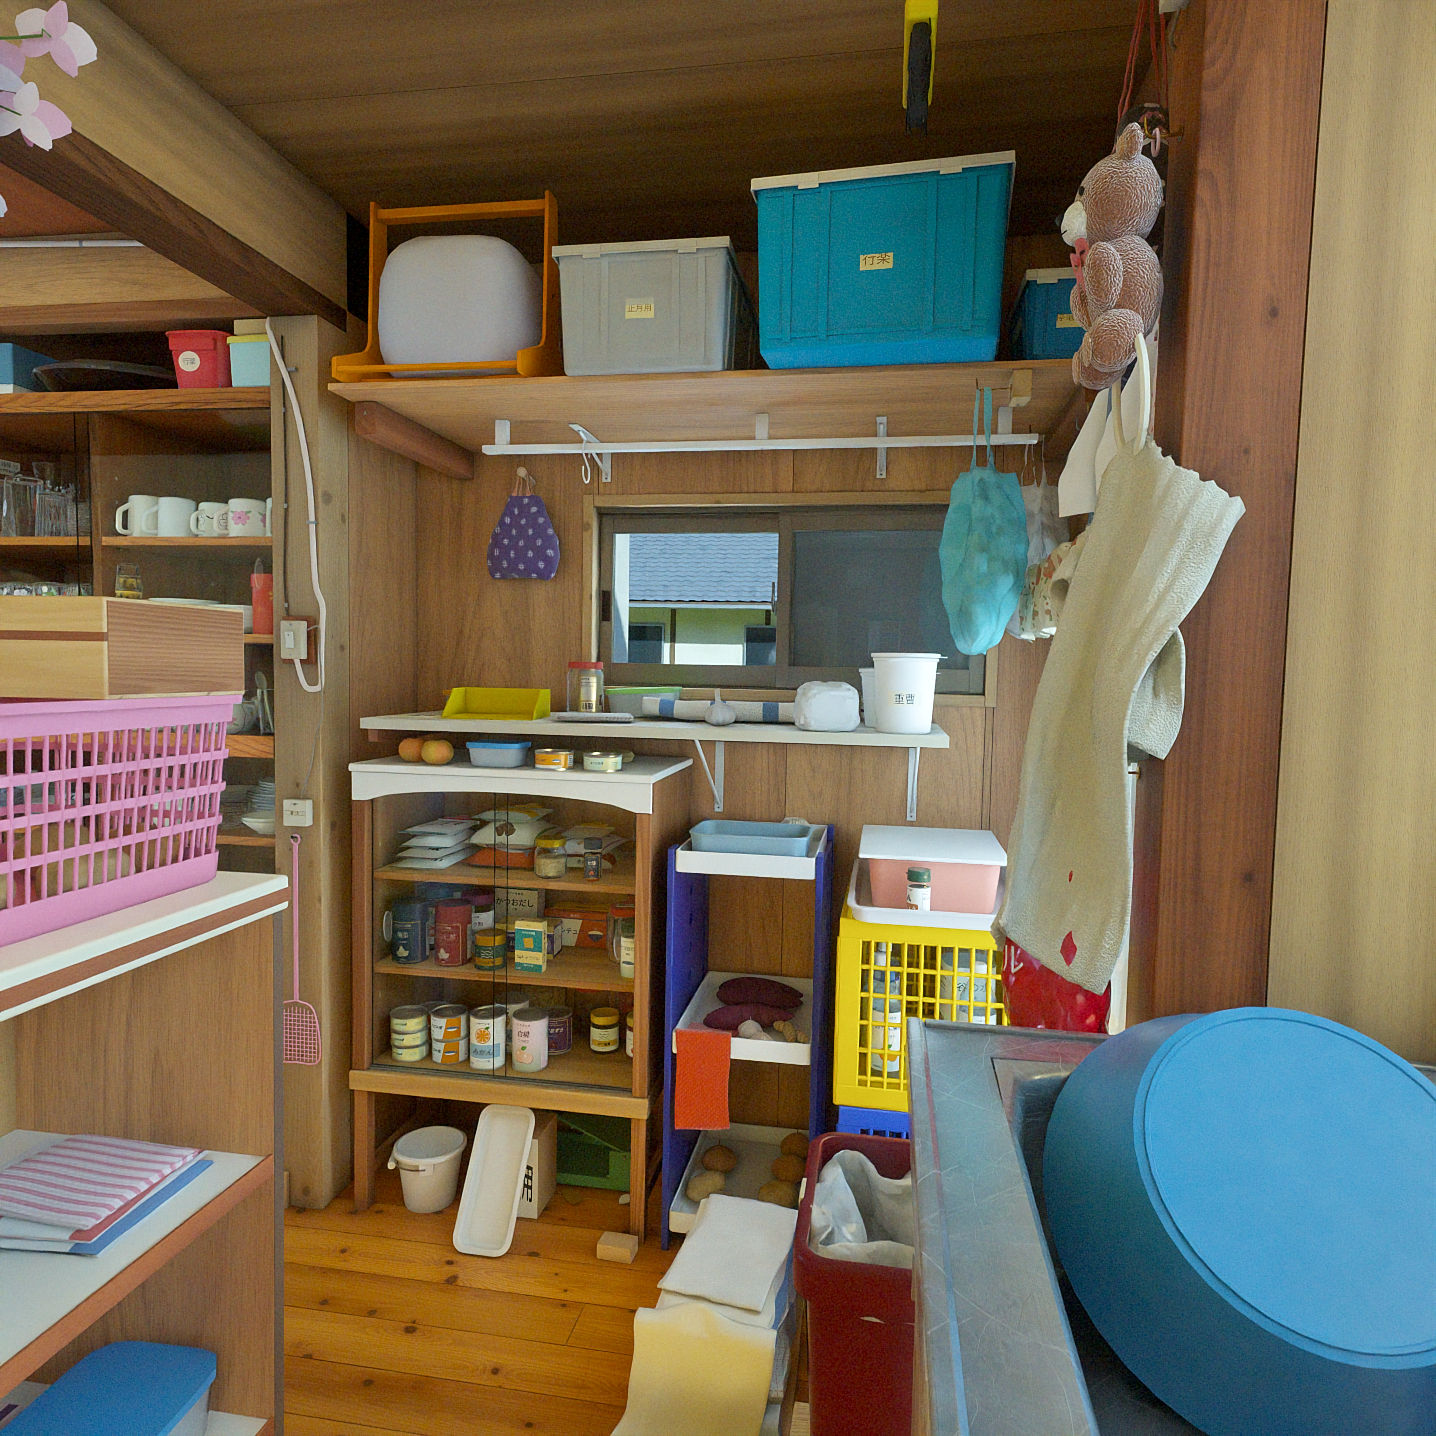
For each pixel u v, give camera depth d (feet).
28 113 3.322
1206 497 2.796
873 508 6.903
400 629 7.247
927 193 4.703
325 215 6.164
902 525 6.888
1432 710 2.813
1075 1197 2.442
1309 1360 1.970
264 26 4.560
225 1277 3.237
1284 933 2.918
